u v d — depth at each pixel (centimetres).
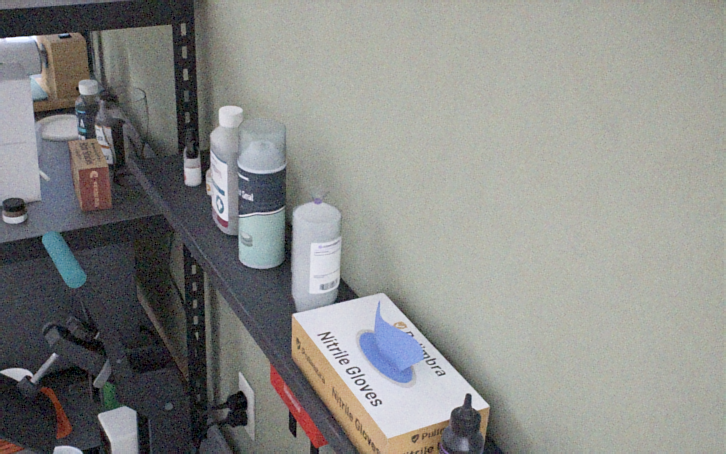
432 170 105.3
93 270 197.8
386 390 101.1
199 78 169.1
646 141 75.9
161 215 172.0
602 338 85.3
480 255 100.1
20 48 203.1
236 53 150.9
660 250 76.9
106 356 149.2
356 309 114.1
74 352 145.6
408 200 111.4
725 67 67.9
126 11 152.2
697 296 74.4
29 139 166.9
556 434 94.4
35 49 204.4
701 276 73.6
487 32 91.6
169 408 158.0
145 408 156.0
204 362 192.0
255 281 129.9
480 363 104.3
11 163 167.4
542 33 84.5
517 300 95.7
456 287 105.7
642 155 76.6
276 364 114.8
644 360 81.1
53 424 147.1
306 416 142.4
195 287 197.6
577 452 91.9
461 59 96.3
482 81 93.8
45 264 192.0
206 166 159.6
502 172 93.8
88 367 148.1
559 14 82.1
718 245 71.5
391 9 106.5
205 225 142.4
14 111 163.5
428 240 109.1
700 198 72.2
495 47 90.9
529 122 88.5
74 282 136.0
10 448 186.6
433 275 109.6
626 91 76.8
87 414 196.7
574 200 85.0
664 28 72.1
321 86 126.1
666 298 77.3
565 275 88.2
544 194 88.6
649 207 77.0
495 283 98.6
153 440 159.9
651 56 73.8
